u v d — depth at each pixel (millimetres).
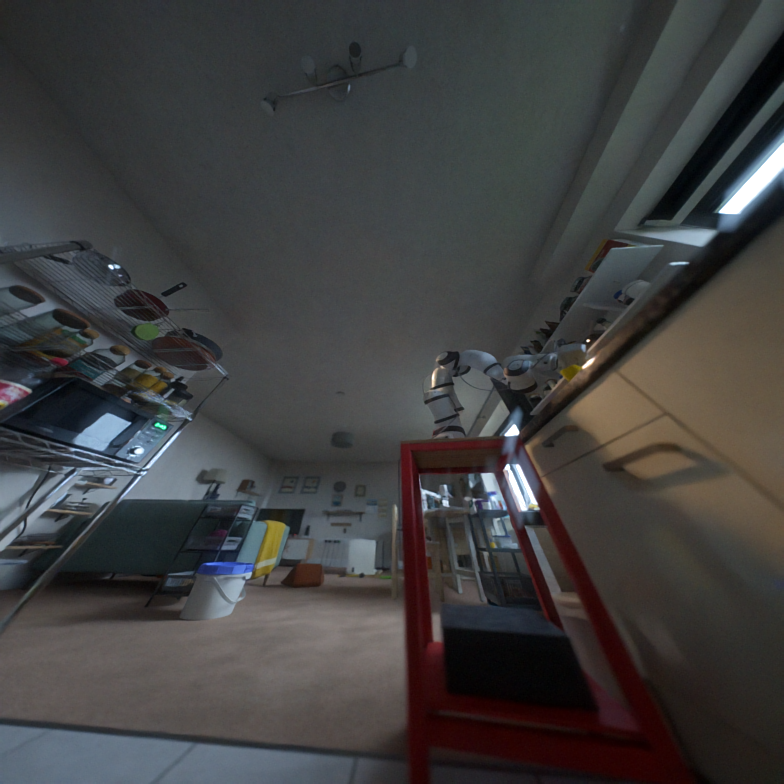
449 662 454
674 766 319
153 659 805
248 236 1455
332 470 5330
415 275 1645
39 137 973
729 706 368
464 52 896
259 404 3253
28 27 871
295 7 828
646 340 468
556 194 1251
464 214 1335
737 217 323
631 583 523
